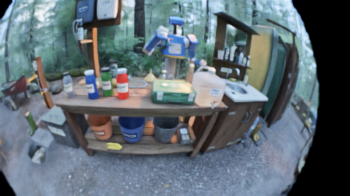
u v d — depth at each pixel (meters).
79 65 4.463
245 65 1.053
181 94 0.659
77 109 0.668
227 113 0.777
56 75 3.141
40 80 1.103
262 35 0.827
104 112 0.687
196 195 0.660
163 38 0.583
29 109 1.431
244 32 0.823
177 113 0.717
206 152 1.140
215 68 1.083
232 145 1.172
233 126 0.886
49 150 0.857
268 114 1.430
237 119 0.837
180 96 0.667
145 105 0.670
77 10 0.621
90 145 0.955
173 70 1.543
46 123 0.837
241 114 0.807
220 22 0.807
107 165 0.955
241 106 0.752
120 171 0.919
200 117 1.290
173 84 0.756
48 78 3.008
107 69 0.661
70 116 0.712
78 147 1.075
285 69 0.819
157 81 0.792
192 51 1.317
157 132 1.030
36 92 2.224
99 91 0.806
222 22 0.804
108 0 0.624
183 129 1.237
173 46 1.194
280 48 0.790
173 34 1.169
